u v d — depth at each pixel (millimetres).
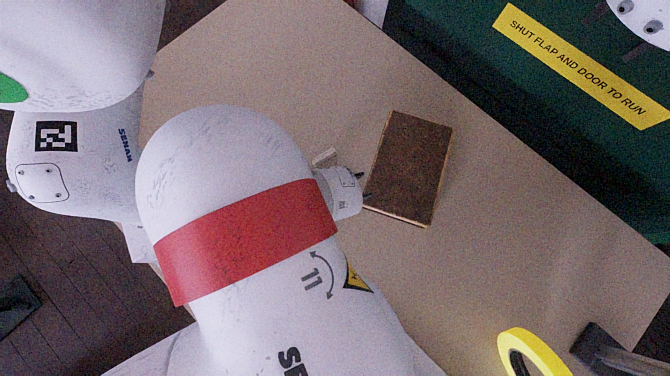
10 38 67
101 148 225
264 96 544
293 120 532
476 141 523
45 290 1238
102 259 1272
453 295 457
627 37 409
